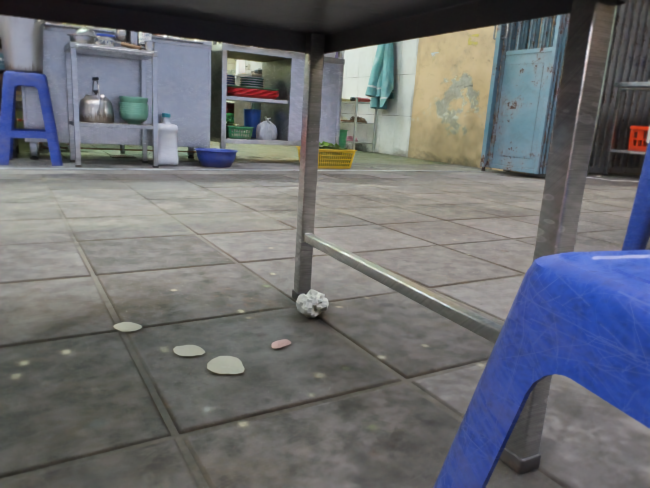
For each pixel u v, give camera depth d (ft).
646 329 0.713
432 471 1.699
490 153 13.524
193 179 8.542
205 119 11.084
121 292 3.157
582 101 1.448
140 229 4.819
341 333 2.768
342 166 11.941
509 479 1.685
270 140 11.863
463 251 4.747
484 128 14.661
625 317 0.746
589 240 5.610
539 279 0.909
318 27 2.674
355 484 1.615
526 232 5.811
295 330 2.752
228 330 2.700
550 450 1.849
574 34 1.451
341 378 2.272
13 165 8.869
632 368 0.723
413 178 10.868
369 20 2.404
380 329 2.834
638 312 0.733
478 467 0.978
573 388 2.314
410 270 4.017
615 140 15.930
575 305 0.827
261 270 3.781
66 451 1.689
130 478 1.577
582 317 0.811
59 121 9.916
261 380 2.211
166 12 2.521
